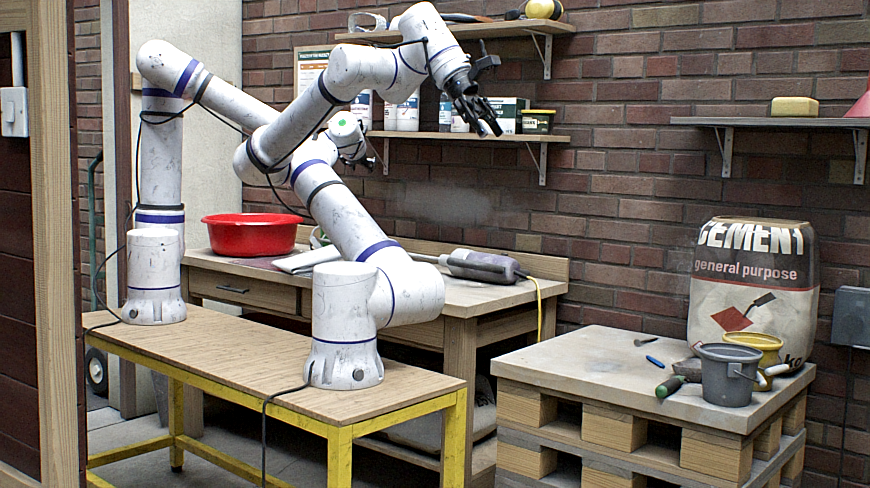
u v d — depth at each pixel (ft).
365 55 6.346
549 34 9.077
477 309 7.825
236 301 9.928
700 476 6.404
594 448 6.957
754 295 7.118
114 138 11.360
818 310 7.679
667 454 6.770
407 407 6.251
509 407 7.457
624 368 7.304
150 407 11.783
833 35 7.404
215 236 10.257
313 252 9.494
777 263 7.008
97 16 14.676
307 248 11.279
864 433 7.530
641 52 8.526
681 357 7.743
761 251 7.080
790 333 6.987
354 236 7.206
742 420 6.117
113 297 11.717
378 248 7.016
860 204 7.385
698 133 8.231
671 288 8.542
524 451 7.397
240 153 7.666
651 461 6.647
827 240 7.592
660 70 8.419
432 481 9.731
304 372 6.590
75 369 4.679
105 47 11.308
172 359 7.142
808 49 7.554
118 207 11.146
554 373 7.085
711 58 8.089
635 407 6.640
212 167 12.200
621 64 8.666
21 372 5.104
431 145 10.316
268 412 6.279
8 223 5.044
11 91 4.718
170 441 9.659
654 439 7.311
